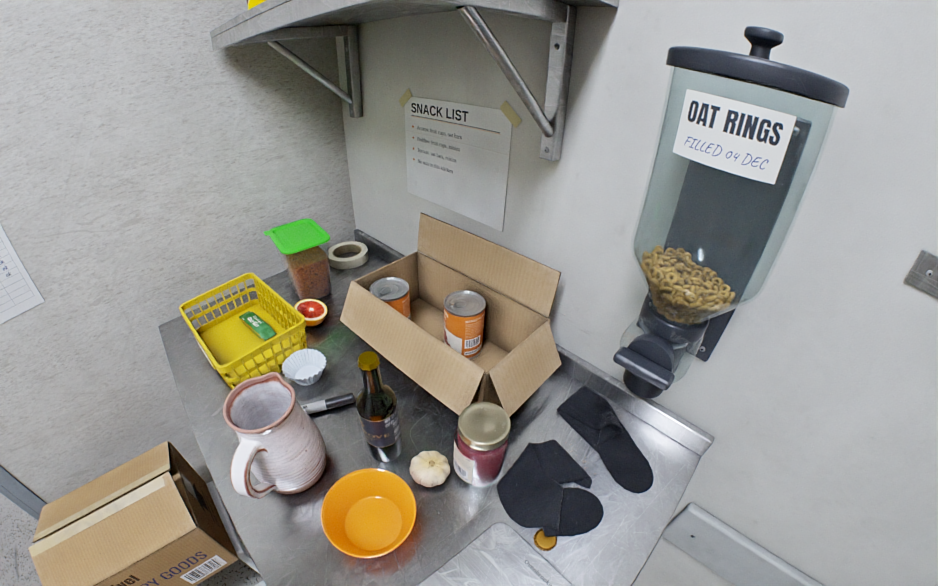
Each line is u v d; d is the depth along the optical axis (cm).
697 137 23.6
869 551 33.6
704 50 20.4
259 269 94.0
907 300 25.8
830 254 31.3
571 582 38.5
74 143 51.8
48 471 66.6
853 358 32.2
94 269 63.7
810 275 33.8
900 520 29.5
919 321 25.2
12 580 78.4
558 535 43.2
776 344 39.5
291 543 42.0
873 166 24.9
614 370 61.8
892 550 30.6
